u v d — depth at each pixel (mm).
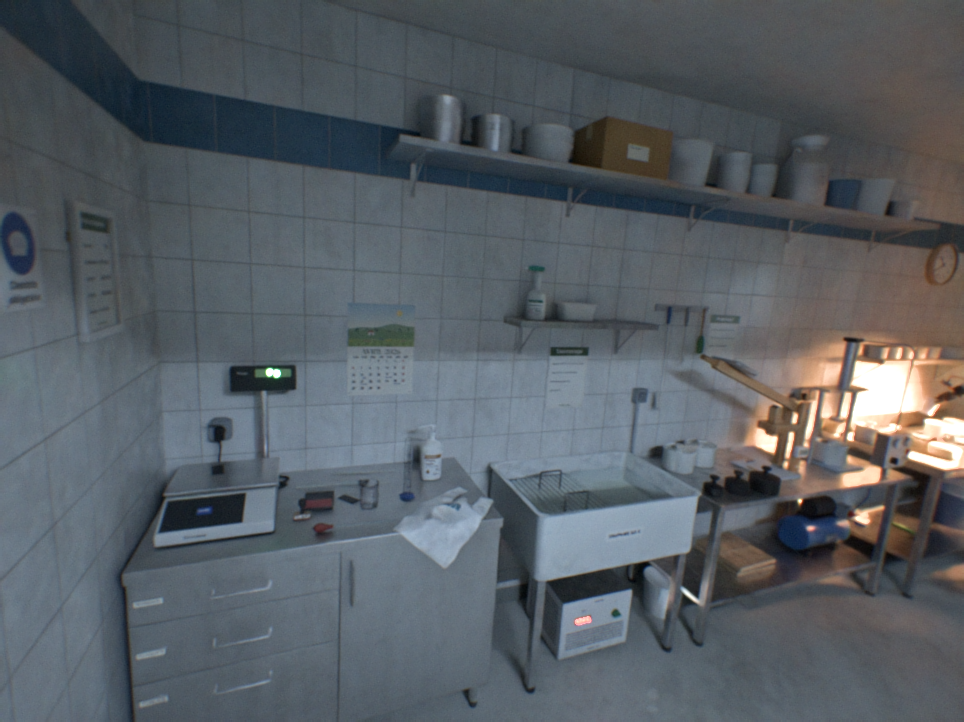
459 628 1819
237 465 1815
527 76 2108
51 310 1031
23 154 938
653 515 2102
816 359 3200
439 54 1957
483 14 1794
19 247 911
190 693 1490
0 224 856
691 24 1780
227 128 1739
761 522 3322
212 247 1794
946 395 3060
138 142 1600
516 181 2182
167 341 1800
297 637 1584
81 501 1164
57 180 1065
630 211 2440
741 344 2917
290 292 1922
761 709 2066
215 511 1561
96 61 1280
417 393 2206
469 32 1930
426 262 2102
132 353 1515
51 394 1028
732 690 2151
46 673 1013
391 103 1925
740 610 2690
